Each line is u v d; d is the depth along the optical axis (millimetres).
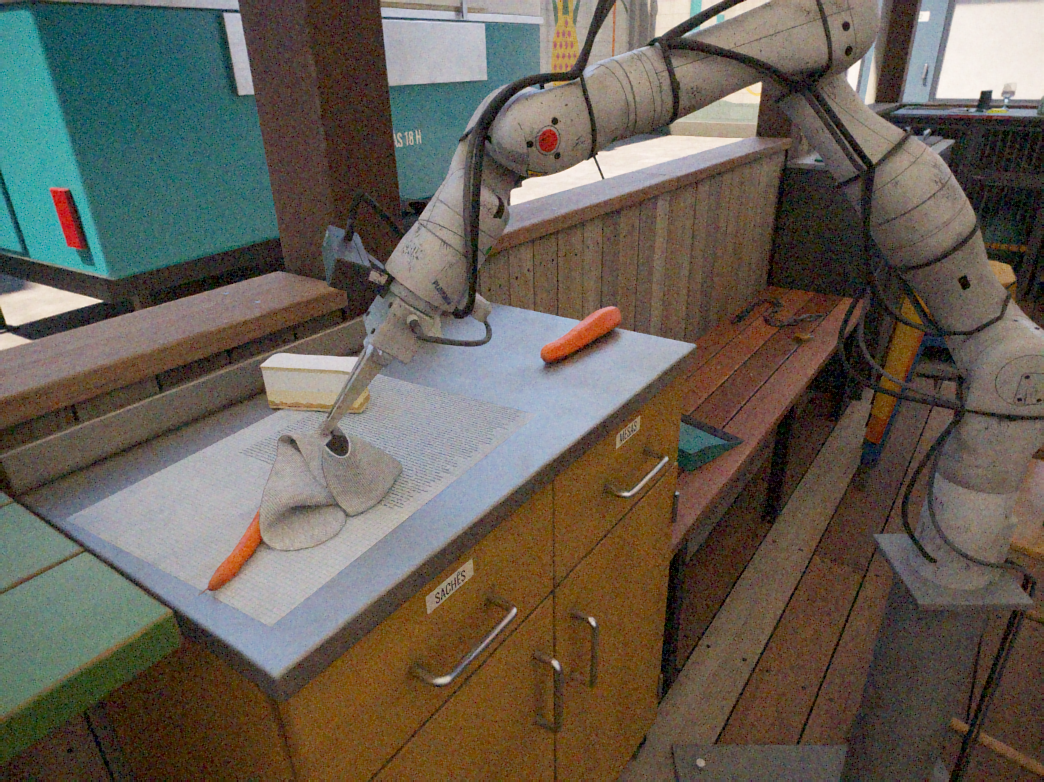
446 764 775
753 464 2474
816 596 1870
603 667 1116
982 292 778
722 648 1713
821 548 2051
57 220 2704
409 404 913
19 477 731
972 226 719
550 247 1532
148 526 683
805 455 2523
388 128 1064
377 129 1047
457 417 878
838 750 1444
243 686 572
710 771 1407
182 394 860
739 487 2345
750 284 2784
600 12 567
